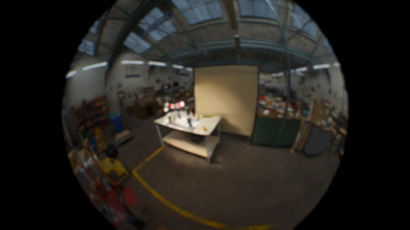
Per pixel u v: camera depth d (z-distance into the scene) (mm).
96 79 2070
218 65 1792
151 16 1722
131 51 4062
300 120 1243
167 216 531
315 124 874
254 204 653
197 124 1676
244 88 1751
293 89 6496
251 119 1909
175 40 3944
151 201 706
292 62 4325
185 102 1411
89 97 1792
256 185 976
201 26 2874
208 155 1498
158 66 7415
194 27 2973
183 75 11728
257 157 1605
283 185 733
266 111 1876
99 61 1773
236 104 1949
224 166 1528
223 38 3595
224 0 575
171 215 565
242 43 3498
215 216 599
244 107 1893
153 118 4309
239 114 1997
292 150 1364
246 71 1600
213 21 2506
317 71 1909
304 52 1606
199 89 2195
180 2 1297
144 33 893
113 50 1648
